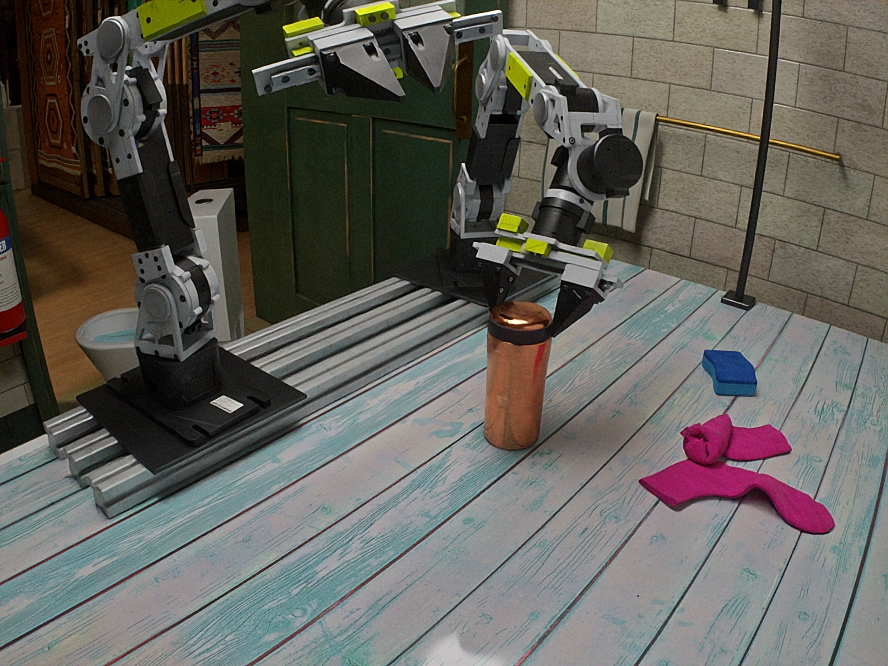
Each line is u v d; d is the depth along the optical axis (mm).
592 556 655
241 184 3432
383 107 1882
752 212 1189
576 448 829
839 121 1186
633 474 780
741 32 1255
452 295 1152
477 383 970
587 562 647
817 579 602
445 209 1851
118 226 3866
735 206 1410
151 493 706
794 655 516
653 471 785
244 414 779
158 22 580
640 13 1388
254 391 822
